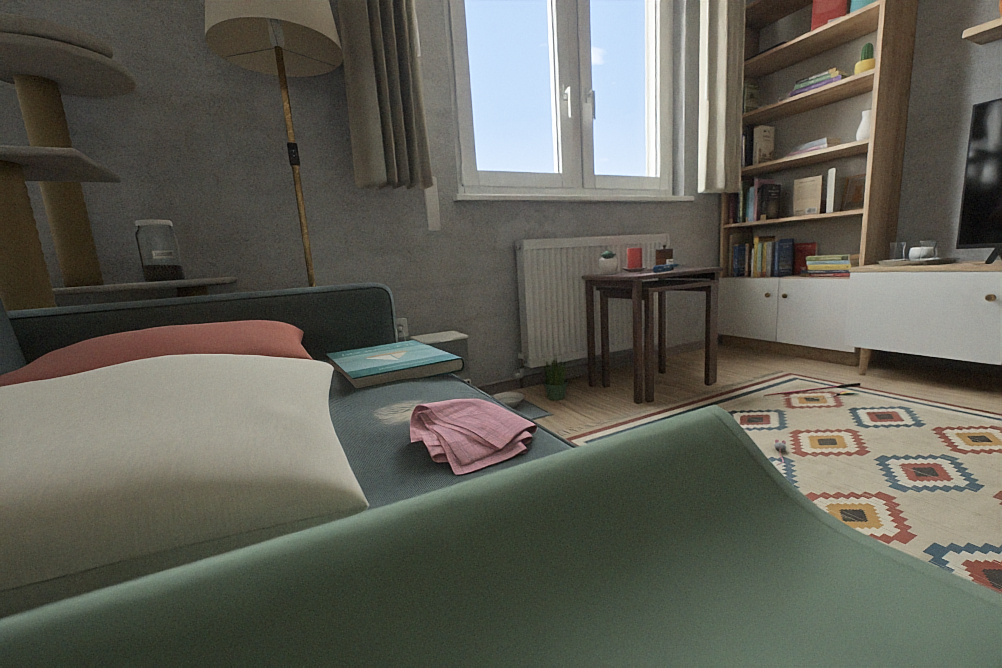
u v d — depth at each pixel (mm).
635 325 1771
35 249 990
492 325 2048
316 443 298
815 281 2208
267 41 1464
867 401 1675
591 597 195
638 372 1799
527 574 197
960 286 1634
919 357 2124
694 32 2387
